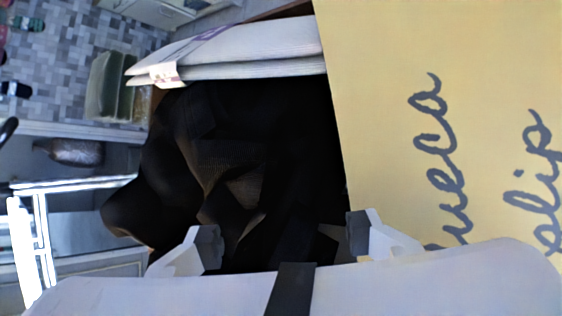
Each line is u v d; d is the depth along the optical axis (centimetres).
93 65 136.8
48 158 222.6
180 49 26.2
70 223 323.6
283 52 18.0
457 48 13.3
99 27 143.1
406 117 14.9
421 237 15.2
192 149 19.4
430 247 15.0
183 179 26.2
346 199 23.9
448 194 14.4
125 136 169.1
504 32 12.0
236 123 20.7
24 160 204.3
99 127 155.1
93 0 132.5
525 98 12.0
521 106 12.2
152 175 27.4
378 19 14.8
